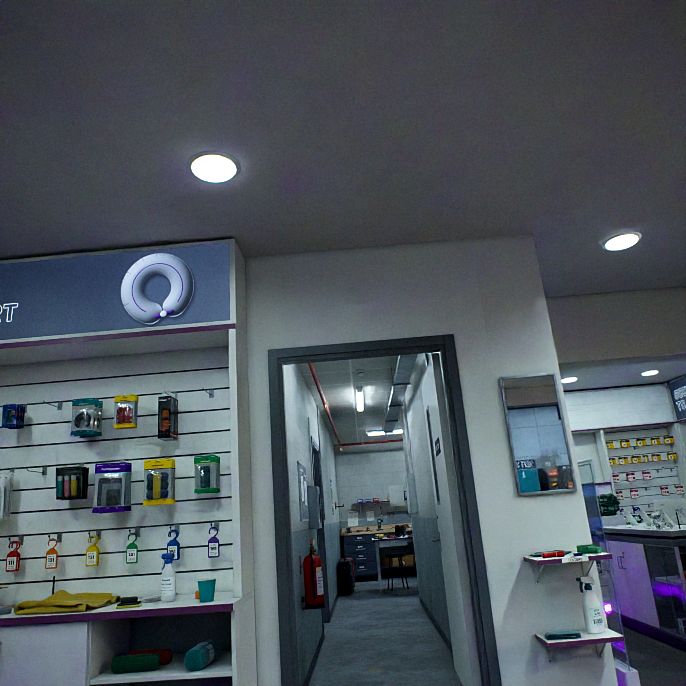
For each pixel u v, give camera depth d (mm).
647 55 1986
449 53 1918
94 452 2966
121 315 2904
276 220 2904
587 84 2110
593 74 2061
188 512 2857
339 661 4847
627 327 4214
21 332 2899
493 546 2770
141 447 2964
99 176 2426
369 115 2191
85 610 2348
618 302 4275
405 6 1723
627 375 7391
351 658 4918
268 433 2979
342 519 11457
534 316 3111
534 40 1888
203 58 1857
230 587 2744
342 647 5365
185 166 2409
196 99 2035
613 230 3301
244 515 2671
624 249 3569
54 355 3027
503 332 3091
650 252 3644
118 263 2993
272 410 3003
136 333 2851
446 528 3242
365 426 9845
